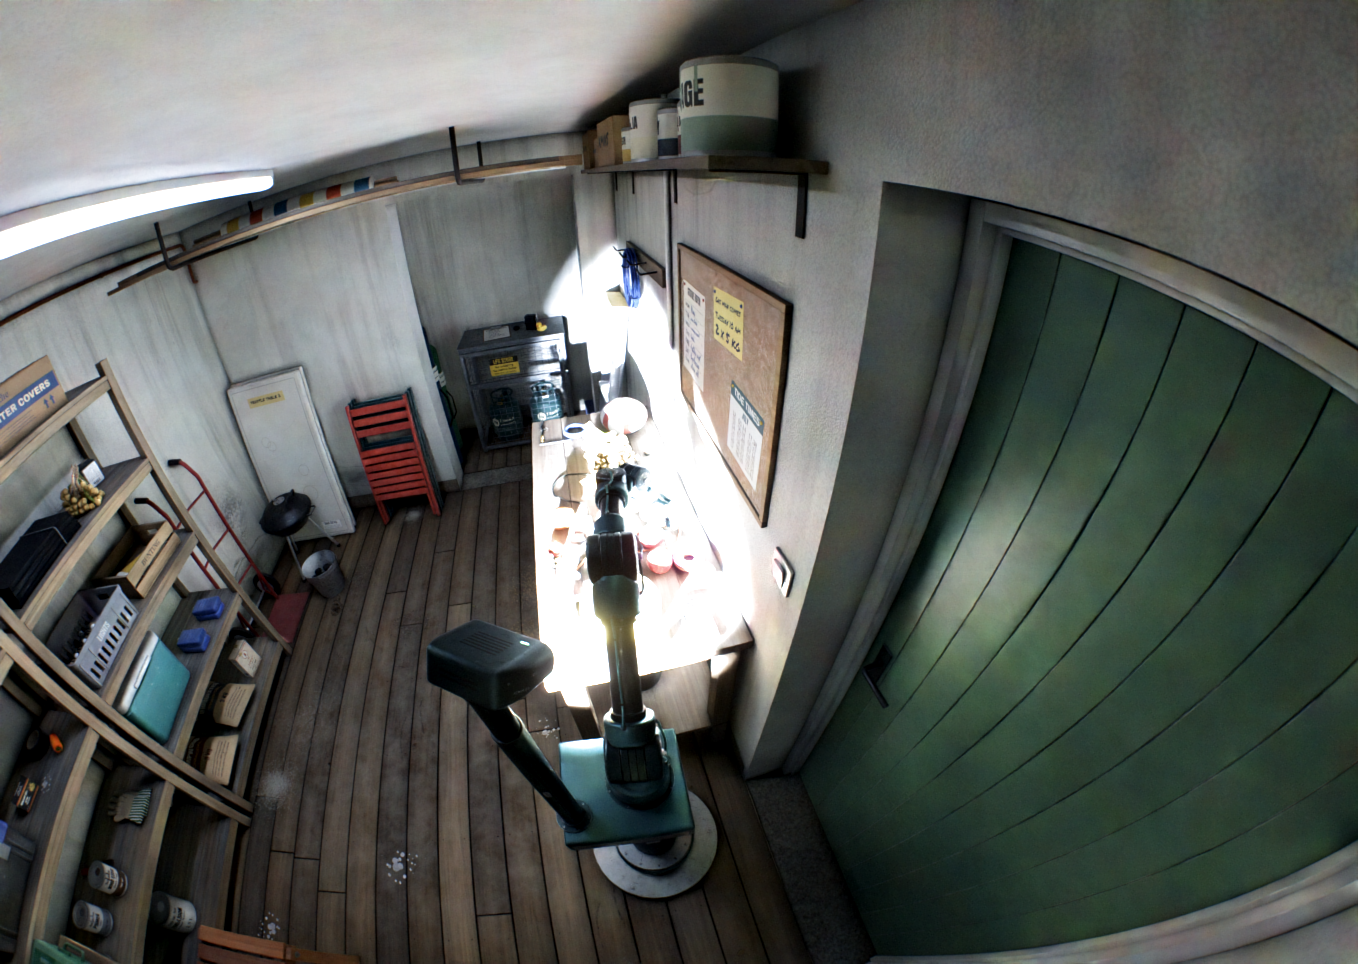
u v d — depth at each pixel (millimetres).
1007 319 577
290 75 423
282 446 2545
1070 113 232
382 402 2724
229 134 566
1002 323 588
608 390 2979
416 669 2109
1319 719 144
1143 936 248
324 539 2890
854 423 703
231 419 2362
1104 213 240
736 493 1290
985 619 703
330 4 274
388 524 3029
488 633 584
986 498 684
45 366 746
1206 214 160
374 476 2841
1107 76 186
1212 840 226
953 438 721
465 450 3789
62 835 410
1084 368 464
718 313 1150
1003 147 311
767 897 1279
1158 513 380
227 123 501
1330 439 165
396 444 2840
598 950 1129
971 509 722
